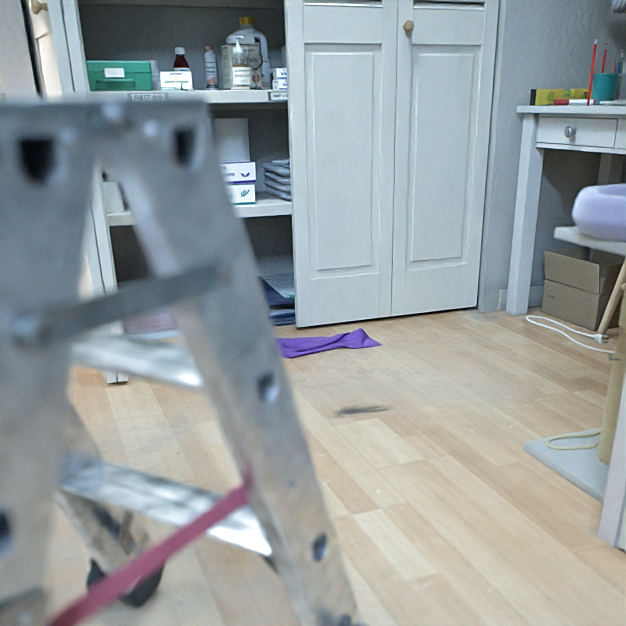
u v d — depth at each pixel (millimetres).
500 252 2835
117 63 2333
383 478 1646
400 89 2475
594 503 1533
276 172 2730
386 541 1412
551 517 1485
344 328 2726
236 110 2864
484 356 2412
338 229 2599
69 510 1063
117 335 829
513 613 1210
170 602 1248
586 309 2664
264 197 2833
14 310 458
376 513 1507
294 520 827
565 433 1853
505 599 1244
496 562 1343
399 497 1567
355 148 2505
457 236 2780
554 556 1359
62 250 479
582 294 2668
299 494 824
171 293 571
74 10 1781
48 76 1990
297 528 837
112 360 749
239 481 1642
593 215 1376
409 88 2485
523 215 2695
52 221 468
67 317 489
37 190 452
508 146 2669
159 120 528
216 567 1340
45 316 479
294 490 812
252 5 2720
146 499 977
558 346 2498
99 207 1979
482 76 2560
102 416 1991
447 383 2188
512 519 1479
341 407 2028
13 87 2054
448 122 2587
